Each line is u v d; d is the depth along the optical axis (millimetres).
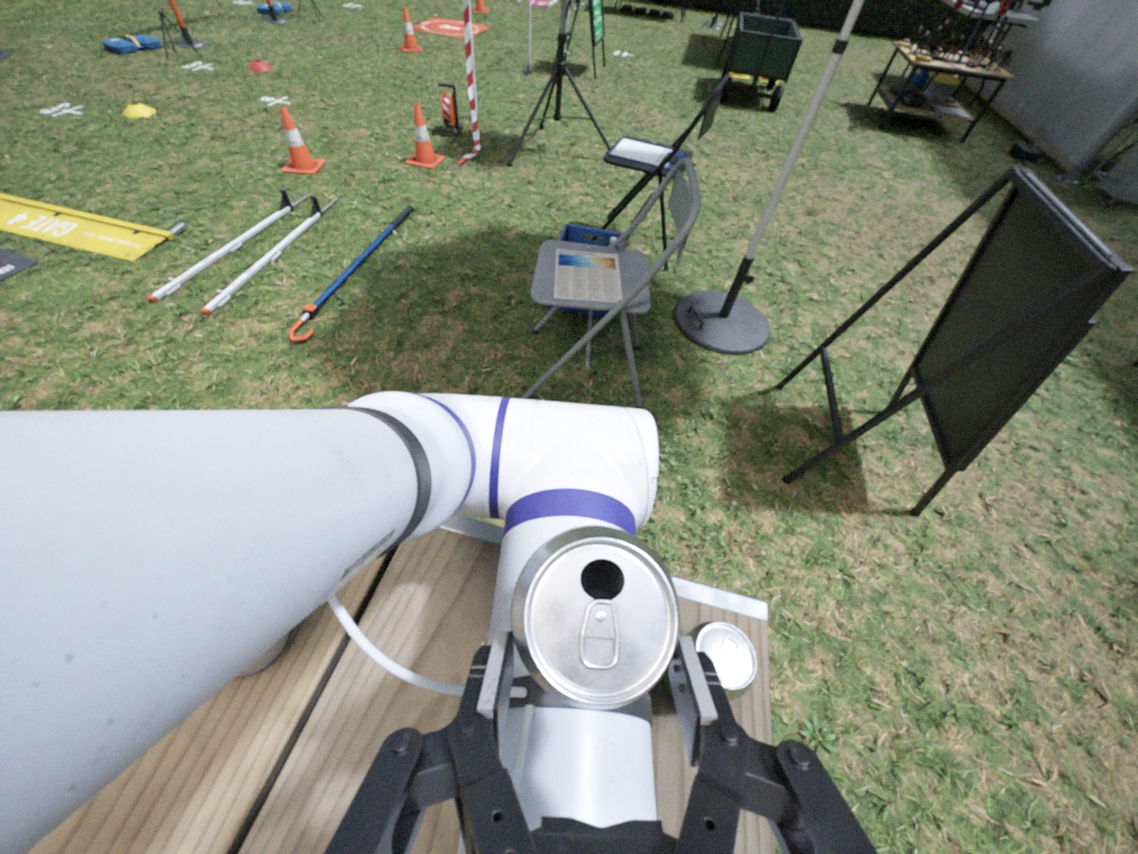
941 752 1094
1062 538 1505
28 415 93
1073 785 1072
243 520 112
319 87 3620
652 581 164
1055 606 1352
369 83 3832
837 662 1200
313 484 147
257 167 2678
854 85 4997
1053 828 1018
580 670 154
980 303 1273
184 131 2957
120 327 1783
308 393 1646
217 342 1773
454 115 3221
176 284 1949
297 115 3273
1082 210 3254
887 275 2495
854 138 3910
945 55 4007
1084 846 1002
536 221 2564
